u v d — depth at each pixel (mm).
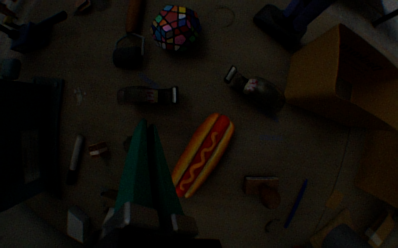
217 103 269
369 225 250
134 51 240
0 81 153
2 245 155
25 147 228
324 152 257
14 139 199
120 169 288
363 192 251
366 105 201
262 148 266
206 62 266
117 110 282
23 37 236
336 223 248
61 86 284
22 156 220
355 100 233
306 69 194
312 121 257
